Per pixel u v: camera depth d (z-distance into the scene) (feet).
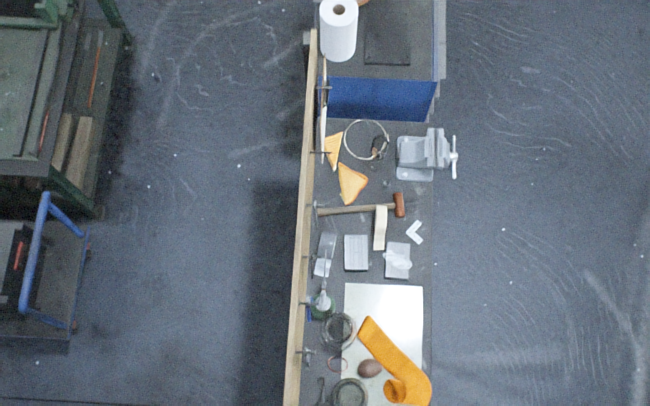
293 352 5.064
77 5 8.611
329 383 6.929
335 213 7.486
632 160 10.624
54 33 8.733
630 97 10.994
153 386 9.497
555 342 9.688
